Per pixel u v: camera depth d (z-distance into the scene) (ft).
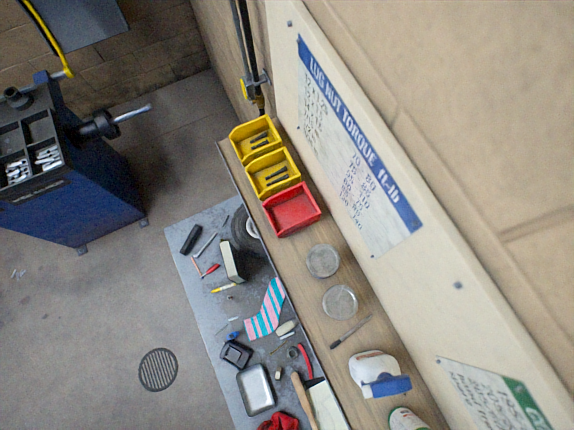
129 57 7.526
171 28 7.365
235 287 4.206
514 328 1.171
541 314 1.082
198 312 4.117
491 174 1.016
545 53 0.711
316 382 3.814
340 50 1.585
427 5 0.960
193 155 8.038
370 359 2.233
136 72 7.958
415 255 1.645
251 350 3.957
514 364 1.235
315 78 1.851
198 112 8.443
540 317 1.092
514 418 1.412
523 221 0.979
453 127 1.083
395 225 1.703
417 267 1.688
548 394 1.119
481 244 1.218
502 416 1.512
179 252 4.274
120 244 7.349
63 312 6.898
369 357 2.282
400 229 1.665
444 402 2.274
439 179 1.287
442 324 1.708
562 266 0.917
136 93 8.510
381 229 1.923
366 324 2.666
